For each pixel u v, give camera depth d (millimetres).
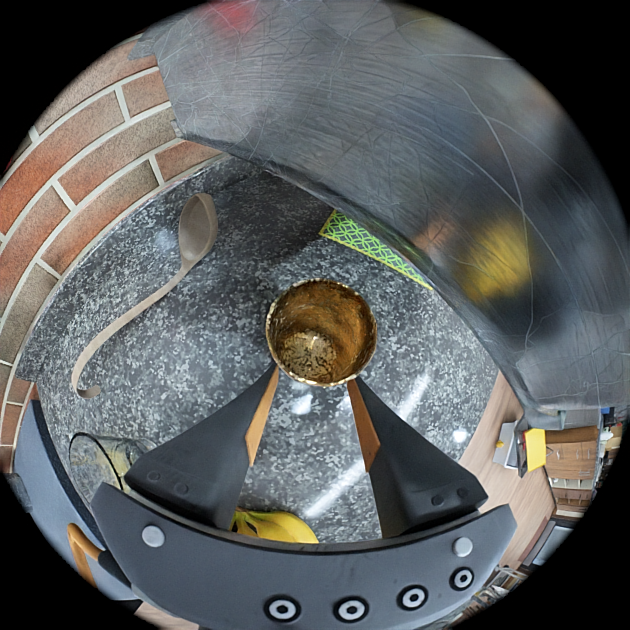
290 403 203
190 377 200
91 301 212
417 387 220
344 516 159
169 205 247
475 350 246
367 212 55
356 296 140
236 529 142
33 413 116
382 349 232
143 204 212
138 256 246
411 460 57
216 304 232
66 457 114
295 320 195
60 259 143
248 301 237
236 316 229
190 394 194
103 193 152
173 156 204
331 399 208
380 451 67
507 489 777
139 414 175
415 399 214
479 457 918
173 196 240
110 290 222
